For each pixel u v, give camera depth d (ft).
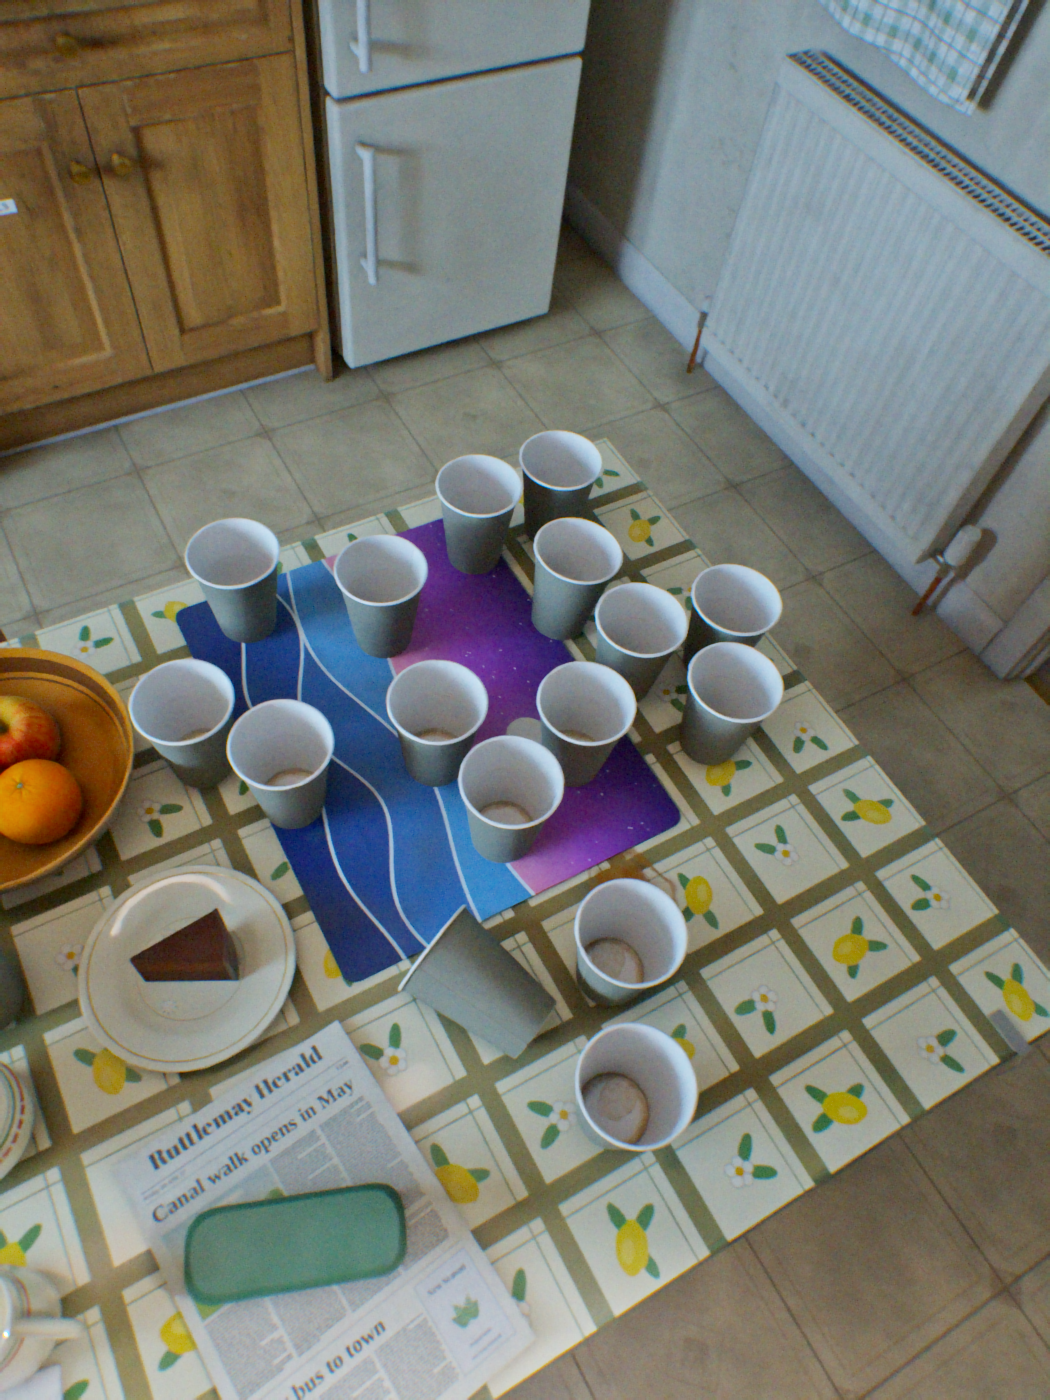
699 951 2.930
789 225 6.421
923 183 5.452
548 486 3.397
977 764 6.291
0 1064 2.451
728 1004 2.844
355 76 5.925
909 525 6.504
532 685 3.374
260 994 2.718
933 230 5.509
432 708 3.127
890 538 6.678
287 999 2.762
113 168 5.673
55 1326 2.076
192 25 5.405
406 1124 2.616
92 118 5.506
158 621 3.417
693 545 7.118
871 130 5.617
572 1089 2.688
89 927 2.829
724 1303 4.594
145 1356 2.303
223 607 3.179
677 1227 2.526
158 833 2.999
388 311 7.387
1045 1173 5.005
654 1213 2.539
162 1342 2.319
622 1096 2.660
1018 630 6.375
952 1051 2.818
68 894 2.883
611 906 2.737
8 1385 2.166
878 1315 4.616
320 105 6.186
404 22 5.823
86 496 6.954
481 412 7.705
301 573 3.562
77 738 3.102
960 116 5.479
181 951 2.610
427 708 3.121
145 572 6.631
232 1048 2.621
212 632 3.396
